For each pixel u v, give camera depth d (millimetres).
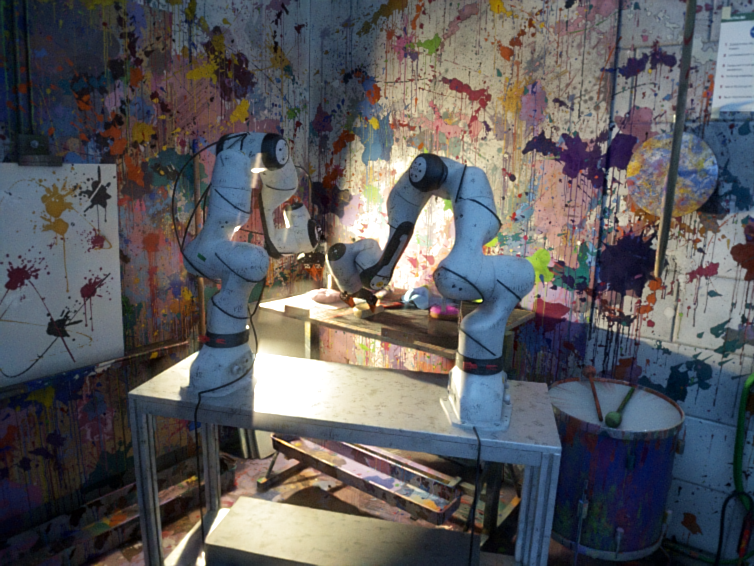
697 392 1805
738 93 1607
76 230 1742
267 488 2229
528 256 2106
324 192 2709
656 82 1746
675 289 1805
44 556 1754
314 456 2005
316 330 2337
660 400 1693
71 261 1748
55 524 1832
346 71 2516
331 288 2227
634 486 1496
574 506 1571
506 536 1964
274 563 1480
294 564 1466
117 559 1771
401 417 1299
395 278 2516
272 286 2666
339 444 2126
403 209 1566
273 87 2488
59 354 1772
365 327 1779
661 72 1732
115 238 1856
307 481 2296
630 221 1862
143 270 2057
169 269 2148
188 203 2221
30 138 1607
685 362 1816
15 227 1591
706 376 1779
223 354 1435
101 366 1857
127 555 1794
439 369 2439
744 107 1603
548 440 1197
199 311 2309
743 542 1398
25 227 1614
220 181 1406
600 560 1835
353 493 2218
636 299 1888
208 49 2185
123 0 1835
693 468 1843
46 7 1642
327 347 2853
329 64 2572
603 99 1851
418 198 1548
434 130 2278
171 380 1481
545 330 2106
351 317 1897
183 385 1428
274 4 2417
